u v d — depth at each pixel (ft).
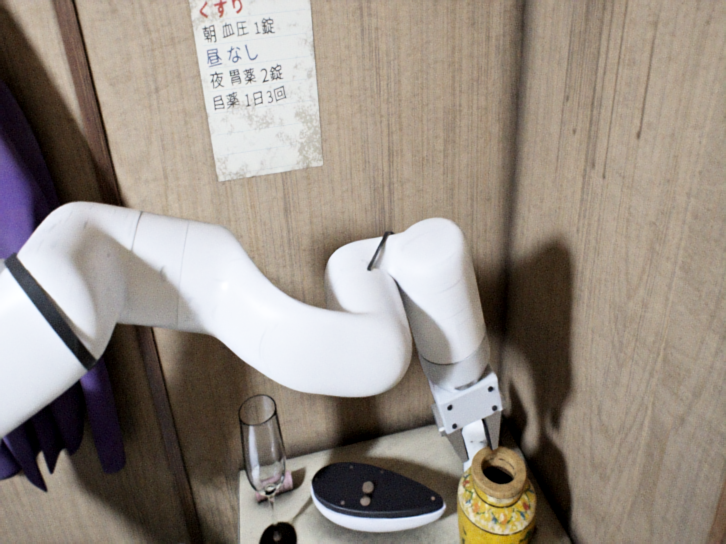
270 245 2.606
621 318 2.009
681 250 1.667
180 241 1.495
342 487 2.672
